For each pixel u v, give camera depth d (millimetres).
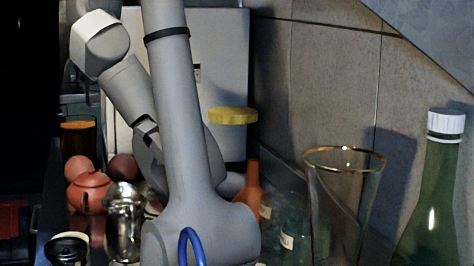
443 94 554
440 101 560
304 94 915
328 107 830
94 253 731
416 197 613
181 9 540
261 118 1137
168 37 526
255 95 1166
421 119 597
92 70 720
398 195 651
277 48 1024
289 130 990
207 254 507
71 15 715
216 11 1036
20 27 7443
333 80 808
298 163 957
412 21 409
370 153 467
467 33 429
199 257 330
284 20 986
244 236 529
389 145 666
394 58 643
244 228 531
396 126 649
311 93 888
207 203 522
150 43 532
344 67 771
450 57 429
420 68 592
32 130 4837
